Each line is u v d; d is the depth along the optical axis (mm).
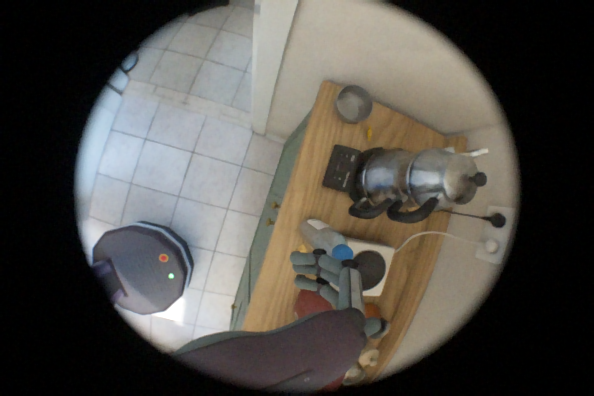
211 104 1250
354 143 531
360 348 98
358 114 525
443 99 465
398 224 574
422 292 537
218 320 1311
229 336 78
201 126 1242
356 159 497
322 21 343
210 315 1298
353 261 162
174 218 1228
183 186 1234
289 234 500
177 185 1225
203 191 1263
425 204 293
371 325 160
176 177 1221
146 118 1159
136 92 1132
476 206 481
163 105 1180
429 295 524
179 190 1229
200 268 1275
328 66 484
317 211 515
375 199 446
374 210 380
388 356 528
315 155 507
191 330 1268
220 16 1220
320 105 505
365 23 319
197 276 1272
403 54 367
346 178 496
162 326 1219
